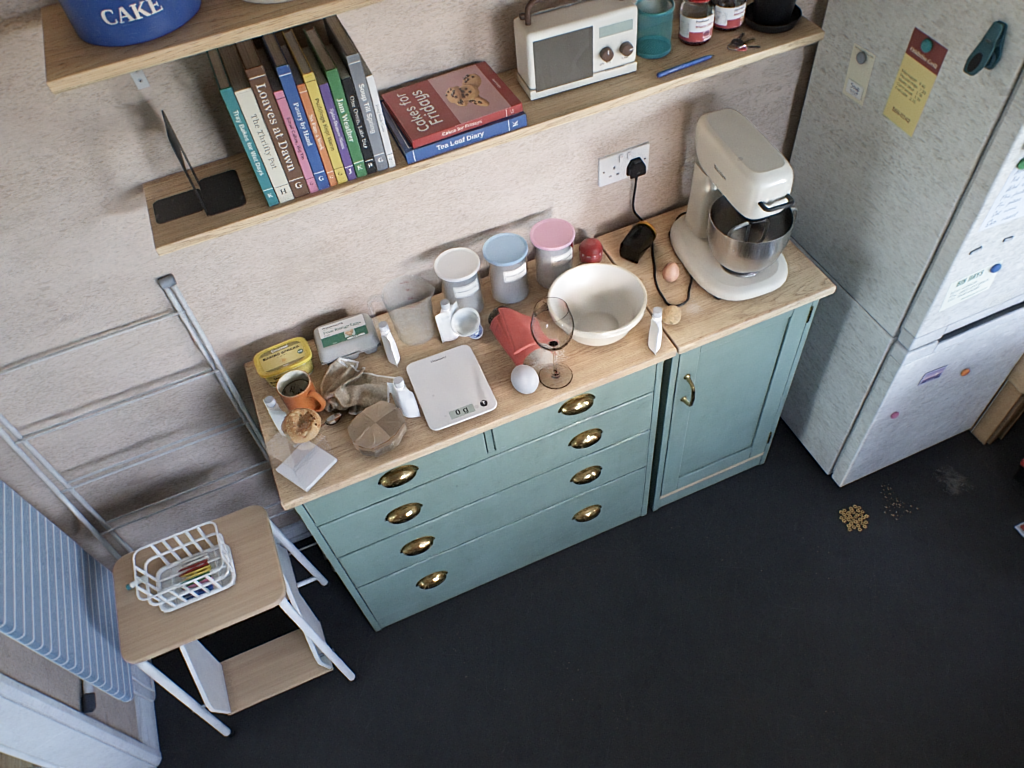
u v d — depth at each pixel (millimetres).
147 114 1434
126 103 1405
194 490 2264
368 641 2418
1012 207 1664
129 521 2250
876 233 1946
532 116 1552
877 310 2052
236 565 1903
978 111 1539
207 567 1890
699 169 1920
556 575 2499
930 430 2506
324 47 1349
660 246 2087
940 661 2242
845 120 1901
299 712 2304
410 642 2405
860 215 1977
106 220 1553
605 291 1937
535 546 2430
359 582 2146
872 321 2088
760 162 1721
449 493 1991
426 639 2406
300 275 1846
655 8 1699
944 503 2540
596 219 2107
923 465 2630
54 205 1489
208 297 1787
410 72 1581
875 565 2432
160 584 1878
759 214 1757
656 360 1865
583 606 2429
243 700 2243
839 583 2406
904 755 2102
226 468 2250
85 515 2157
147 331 1789
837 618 2341
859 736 2140
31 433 1823
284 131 1349
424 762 2191
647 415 2105
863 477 2622
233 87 1275
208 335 1868
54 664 1916
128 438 2010
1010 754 2082
